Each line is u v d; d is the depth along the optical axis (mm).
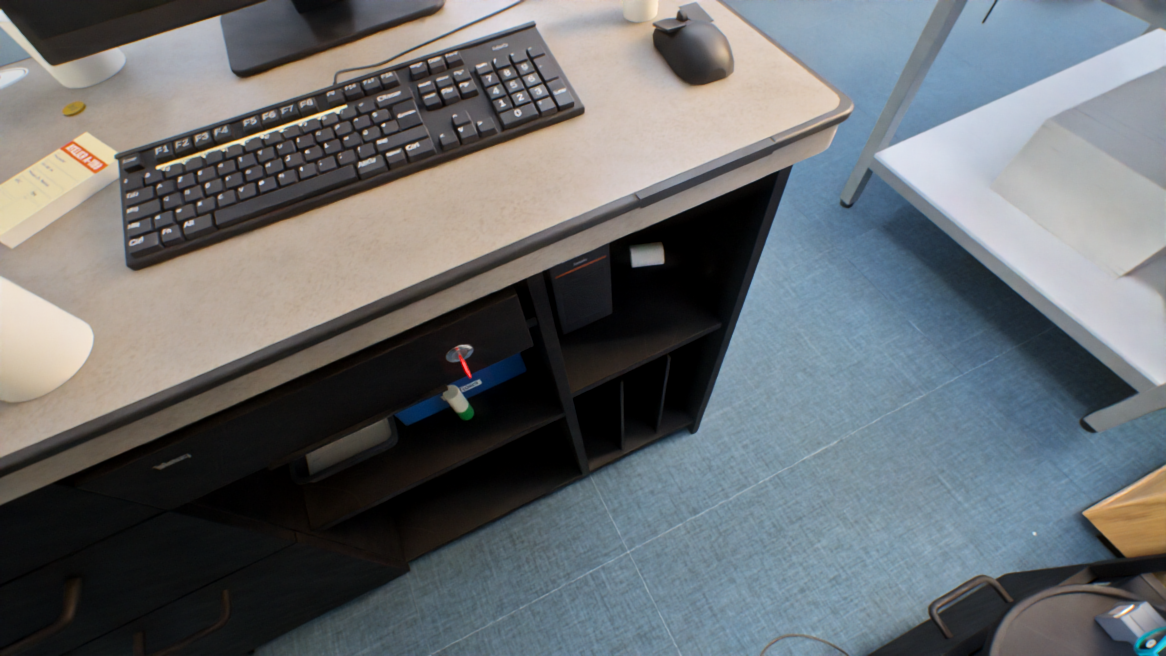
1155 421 1257
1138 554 1066
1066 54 1945
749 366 1428
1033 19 2066
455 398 809
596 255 739
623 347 863
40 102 619
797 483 1261
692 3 550
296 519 792
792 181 1754
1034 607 760
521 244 438
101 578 604
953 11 1136
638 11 577
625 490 1291
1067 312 1179
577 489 1304
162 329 428
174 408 412
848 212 1665
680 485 1285
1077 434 1258
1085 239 1220
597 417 1301
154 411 398
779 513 1230
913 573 1142
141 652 761
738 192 655
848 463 1273
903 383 1362
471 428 880
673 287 914
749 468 1290
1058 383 1324
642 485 1294
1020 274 1239
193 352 413
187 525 594
